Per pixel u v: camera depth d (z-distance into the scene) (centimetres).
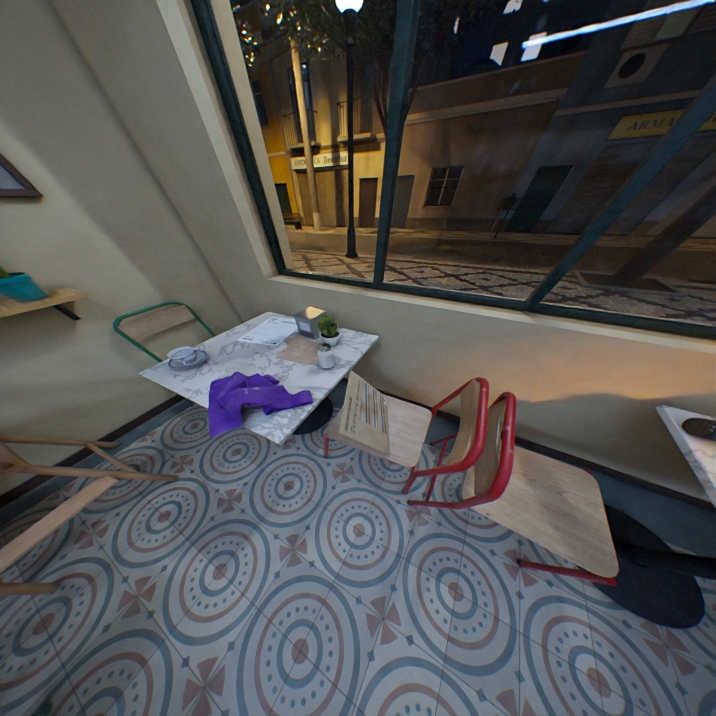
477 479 50.2
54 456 105.6
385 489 101.2
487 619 69.4
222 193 81.7
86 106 71.0
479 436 45.6
